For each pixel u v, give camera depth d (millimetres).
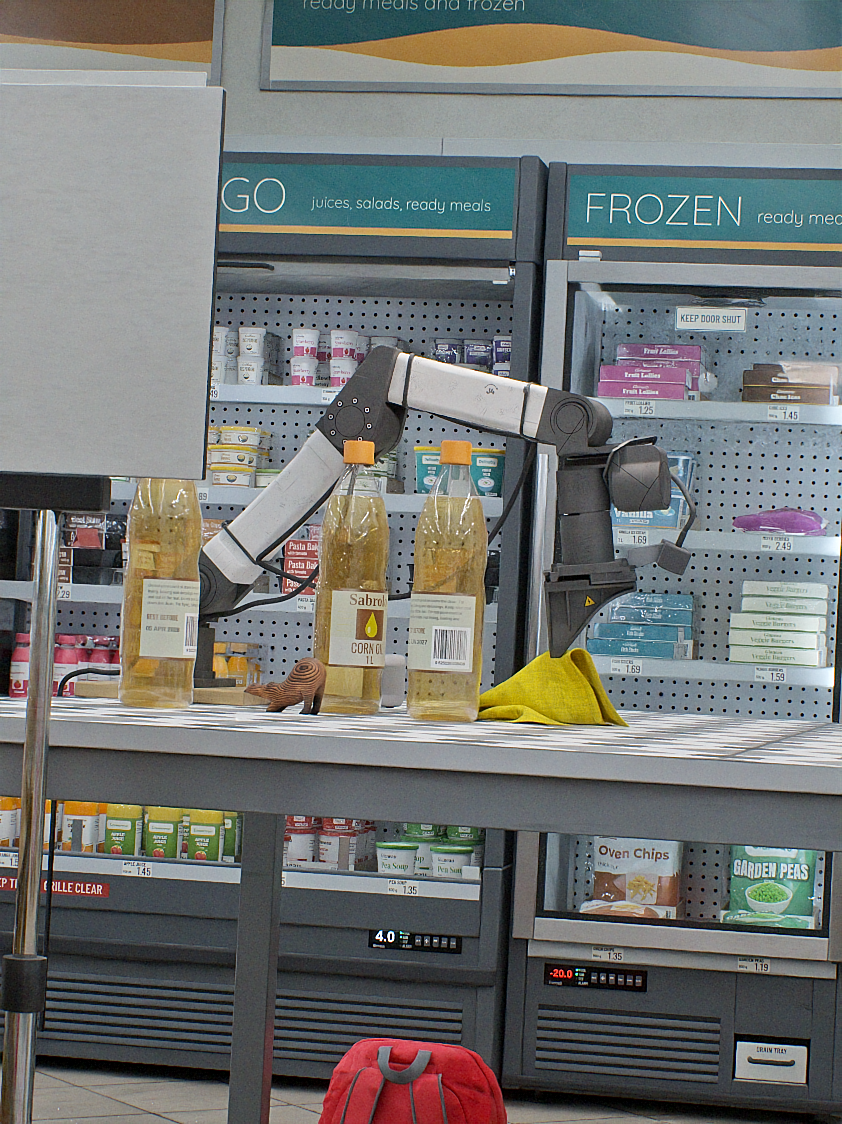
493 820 2369
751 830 2324
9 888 6149
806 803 2316
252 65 6946
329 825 6412
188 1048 6067
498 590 5976
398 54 6864
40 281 2140
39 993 2123
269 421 6773
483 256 6003
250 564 3173
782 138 6690
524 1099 6097
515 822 2365
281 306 6776
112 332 2127
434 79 6845
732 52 6707
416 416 6704
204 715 2744
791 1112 6109
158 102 2126
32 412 2137
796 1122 5983
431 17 6851
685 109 6737
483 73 6822
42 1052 6136
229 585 3170
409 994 5984
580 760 2346
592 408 3040
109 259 2130
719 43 6714
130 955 6076
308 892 6021
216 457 6461
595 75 6769
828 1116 6083
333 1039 6007
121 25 7001
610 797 2349
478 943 5959
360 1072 4147
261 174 6102
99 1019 6109
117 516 6686
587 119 6782
